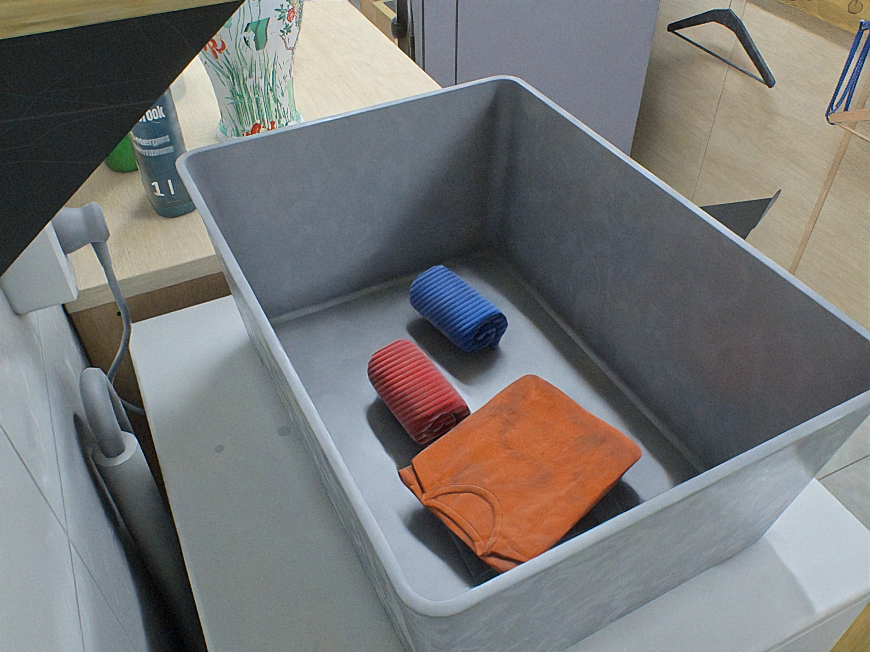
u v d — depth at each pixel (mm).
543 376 800
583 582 476
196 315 877
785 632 601
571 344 835
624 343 772
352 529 572
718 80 2168
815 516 677
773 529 668
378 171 824
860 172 1842
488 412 712
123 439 670
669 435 739
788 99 1969
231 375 807
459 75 1964
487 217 930
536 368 808
